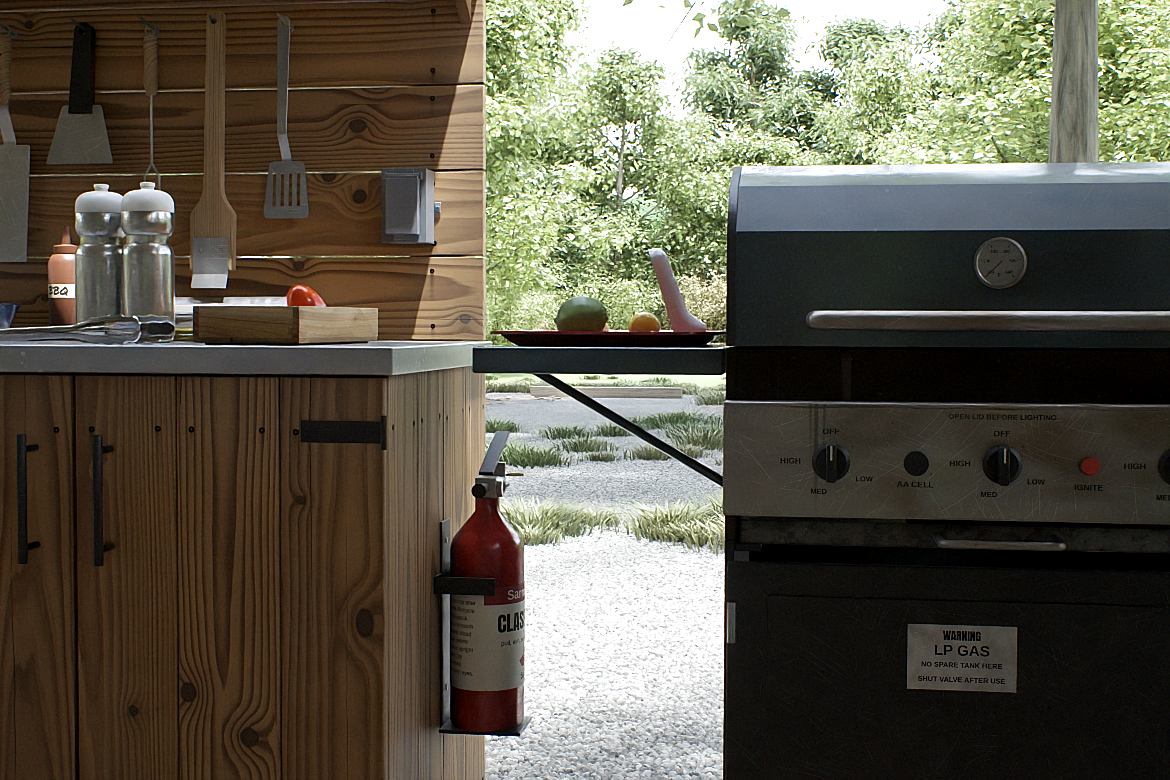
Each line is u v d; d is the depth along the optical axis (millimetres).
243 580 2007
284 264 2604
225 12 2601
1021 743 1883
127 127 2635
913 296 1897
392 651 2019
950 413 1847
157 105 2625
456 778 2393
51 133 2655
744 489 1887
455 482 2368
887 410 1858
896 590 1901
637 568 5899
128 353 2000
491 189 27487
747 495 1886
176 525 2019
